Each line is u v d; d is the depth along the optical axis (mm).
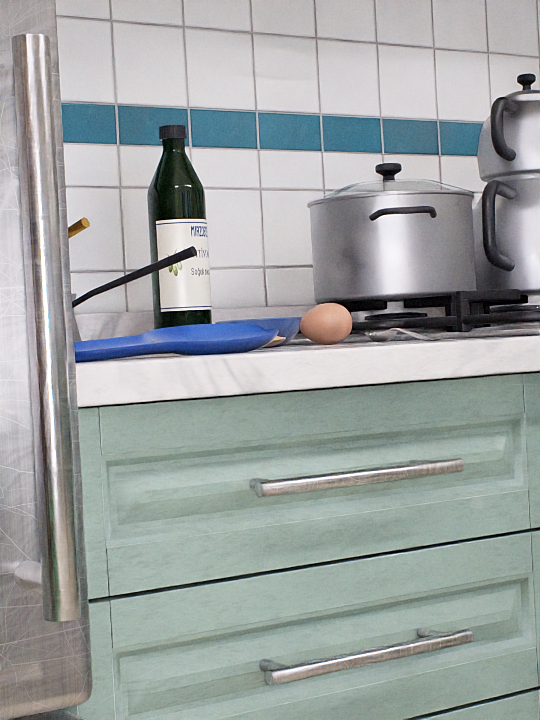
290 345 1642
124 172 1693
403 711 1189
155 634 1061
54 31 885
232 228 1775
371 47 1899
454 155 1974
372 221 1597
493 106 1722
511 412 1260
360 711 1164
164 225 1607
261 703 1114
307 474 1140
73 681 883
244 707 1105
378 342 1437
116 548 1045
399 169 1678
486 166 1787
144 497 1059
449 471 1165
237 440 1103
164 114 1723
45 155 812
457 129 1978
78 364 989
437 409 1214
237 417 1104
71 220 1654
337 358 1108
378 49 1905
